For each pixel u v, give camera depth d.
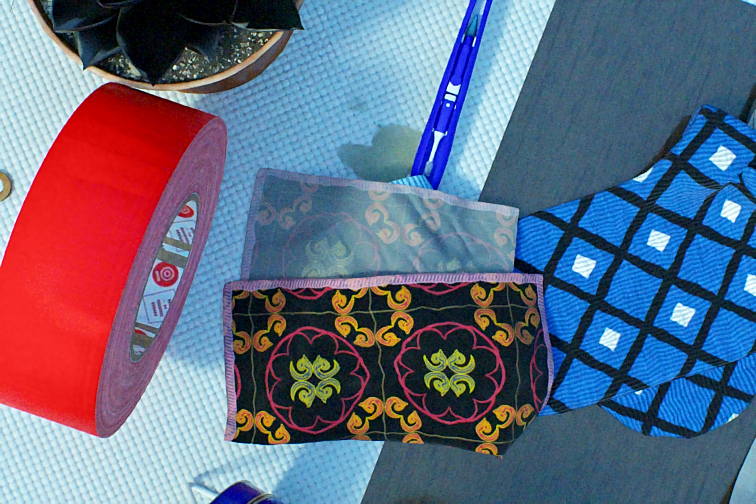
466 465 0.562
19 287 0.430
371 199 0.547
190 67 0.488
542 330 0.552
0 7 0.570
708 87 0.568
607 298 0.559
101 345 0.433
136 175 0.439
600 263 0.560
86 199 0.432
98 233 0.430
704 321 0.558
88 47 0.480
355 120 0.568
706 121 0.545
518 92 0.569
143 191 0.436
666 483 0.562
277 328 0.557
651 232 0.560
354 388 0.555
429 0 0.570
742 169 0.541
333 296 0.539
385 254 0.543
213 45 0.479
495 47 0.570
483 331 0.536
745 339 0.557
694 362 0.558
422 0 0.570
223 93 0.569
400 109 0.569
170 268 0.532
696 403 0.560
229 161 0.568
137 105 0.467
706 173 0.543
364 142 0.568
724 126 0.545
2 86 0.569
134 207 0.433
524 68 0.569
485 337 0.536
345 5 0.570
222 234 0.566
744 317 0.557
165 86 0.482
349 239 0.548
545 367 0.547
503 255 0.554
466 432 0.544
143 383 0.531
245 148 0.568
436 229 0.546
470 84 0.569
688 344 0.558
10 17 0.570
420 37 0.570
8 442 0.563
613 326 0.557
